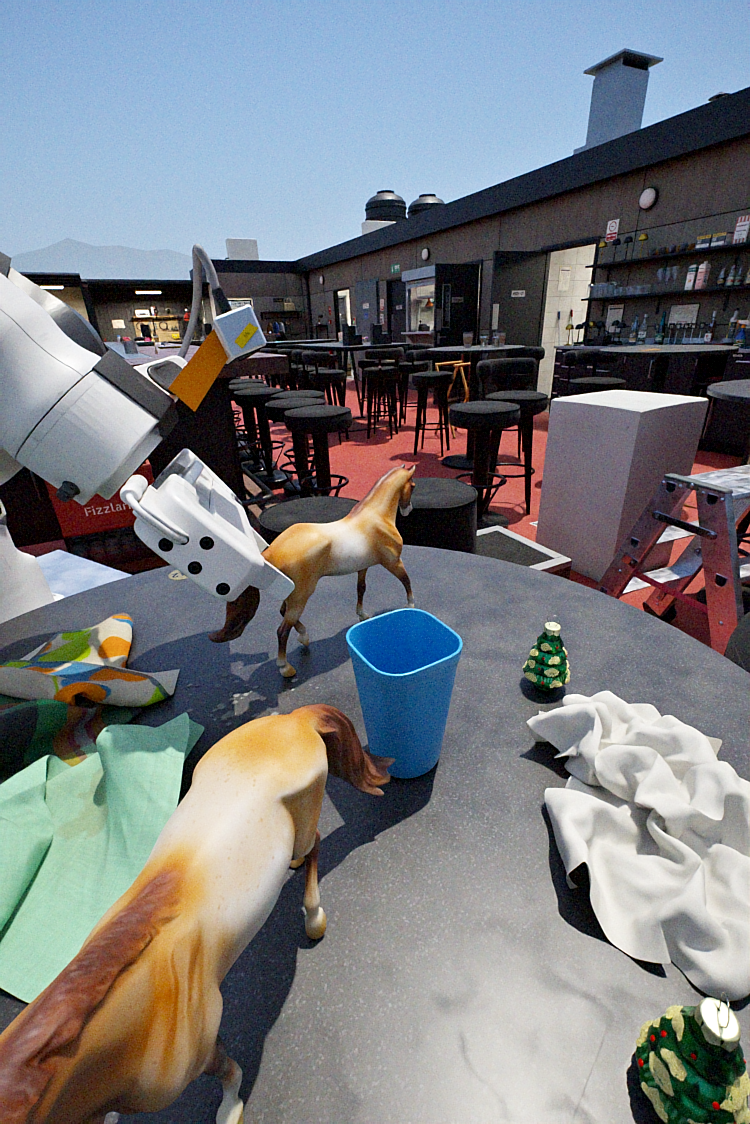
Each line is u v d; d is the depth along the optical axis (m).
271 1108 0.198
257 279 13.487
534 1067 0.206
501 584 0.578
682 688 0.408
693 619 2.194
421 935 0.250
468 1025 0.218
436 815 0.310
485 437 2.919
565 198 6.147
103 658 0.453
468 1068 0.206
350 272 11.399
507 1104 0.197
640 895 0.253
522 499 3.735
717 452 4.753
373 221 12.401
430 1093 0.200
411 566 0.629
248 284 13.430
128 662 0.466
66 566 0.838
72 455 0.306
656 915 0.237
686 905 0.233
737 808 0.267
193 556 0.294
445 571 0.613
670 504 1.560
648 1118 0.192
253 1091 0.202
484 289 7.725
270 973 0.238
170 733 0.326
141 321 14.870
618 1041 0.212
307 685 0.427
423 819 0.308
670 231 5.169
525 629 0.492
